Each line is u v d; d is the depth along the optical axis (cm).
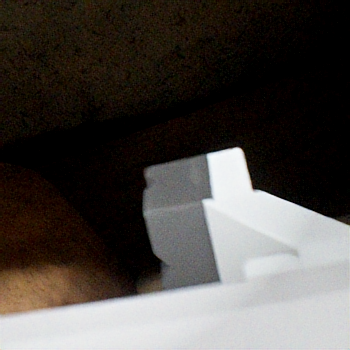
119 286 25.8
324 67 31.1
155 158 32.4
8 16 29.4
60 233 22.7
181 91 34.1
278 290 5.7
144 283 29.0
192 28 30.9
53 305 21.7
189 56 32.3
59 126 35.2
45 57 31.4
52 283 21.8
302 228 7.8
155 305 6.0
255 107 31.5
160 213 9.4
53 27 30.1
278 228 7.9
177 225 9.4
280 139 30.0
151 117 35.3
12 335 6.1
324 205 27.5
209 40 31.6
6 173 24.2
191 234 9.5
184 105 34.9
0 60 31.3
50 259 22.0
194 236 9.5
